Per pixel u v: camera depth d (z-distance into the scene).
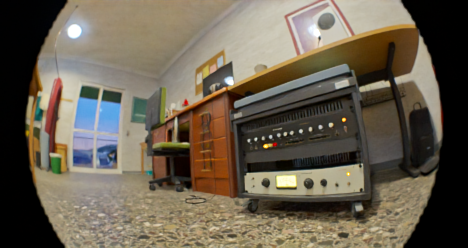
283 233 0.421
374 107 1.061
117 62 3.428
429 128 0.466
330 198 0.436
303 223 0.467
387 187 0.535
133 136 3.705
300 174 0.546
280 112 0.614
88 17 1.710
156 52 3.427
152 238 0.395
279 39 1.793
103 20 1.997
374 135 1.047
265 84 1.077
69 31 1.641
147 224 0.508
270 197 0.587
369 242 0.218
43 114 1.807
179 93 3.346
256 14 2.088
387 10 0.808
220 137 1.148
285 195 0.566
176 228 0.501
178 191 1.268
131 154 3.575
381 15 0.896
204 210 0.743
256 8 2.100
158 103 1.332
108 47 2.791
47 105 1.745
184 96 3.173
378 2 0.868
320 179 0.493
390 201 0.374
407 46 0.462
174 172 1.478
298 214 0.564
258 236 0.425
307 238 0.356
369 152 1.063
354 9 1.126
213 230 0.493
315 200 0.469
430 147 0.414
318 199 0.463
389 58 0.611
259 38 2.010
